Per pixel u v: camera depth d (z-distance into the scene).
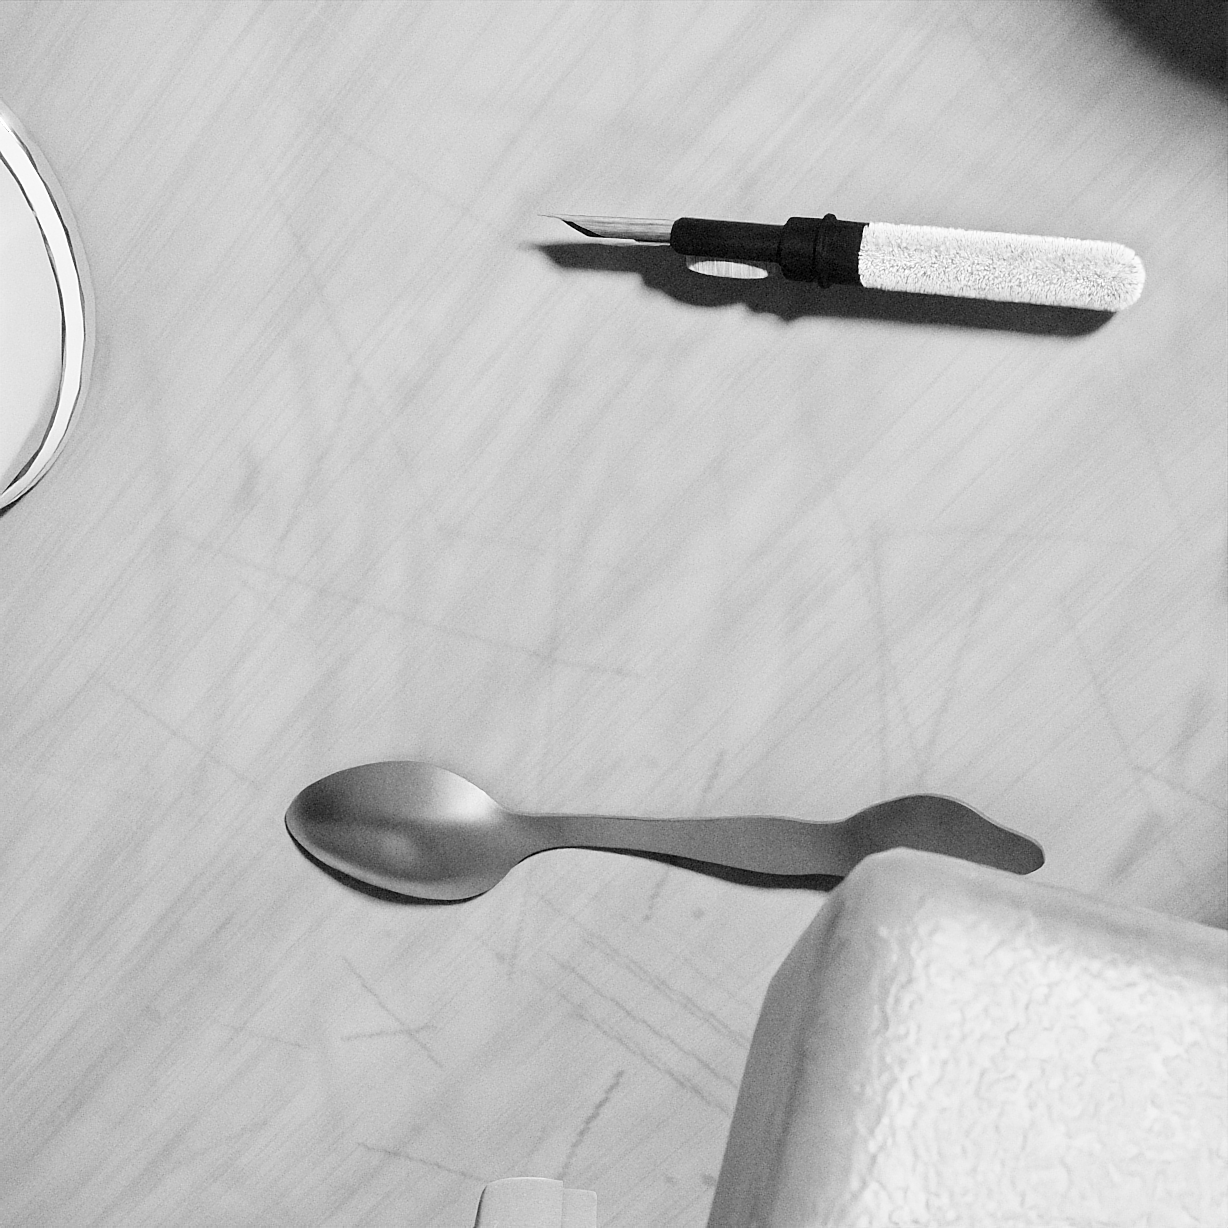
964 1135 0.103
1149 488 0.370
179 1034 0.474
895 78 0.357
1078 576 0.379
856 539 0.388
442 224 0.388
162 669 0.440
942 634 0.390
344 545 0.418
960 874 0.107
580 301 0.386
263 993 0.463
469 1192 0.467
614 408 0.392
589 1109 0.450
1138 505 0.371
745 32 0.361
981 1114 0.103
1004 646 0.388
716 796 0.415
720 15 0.361
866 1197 0.102
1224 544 0.370
